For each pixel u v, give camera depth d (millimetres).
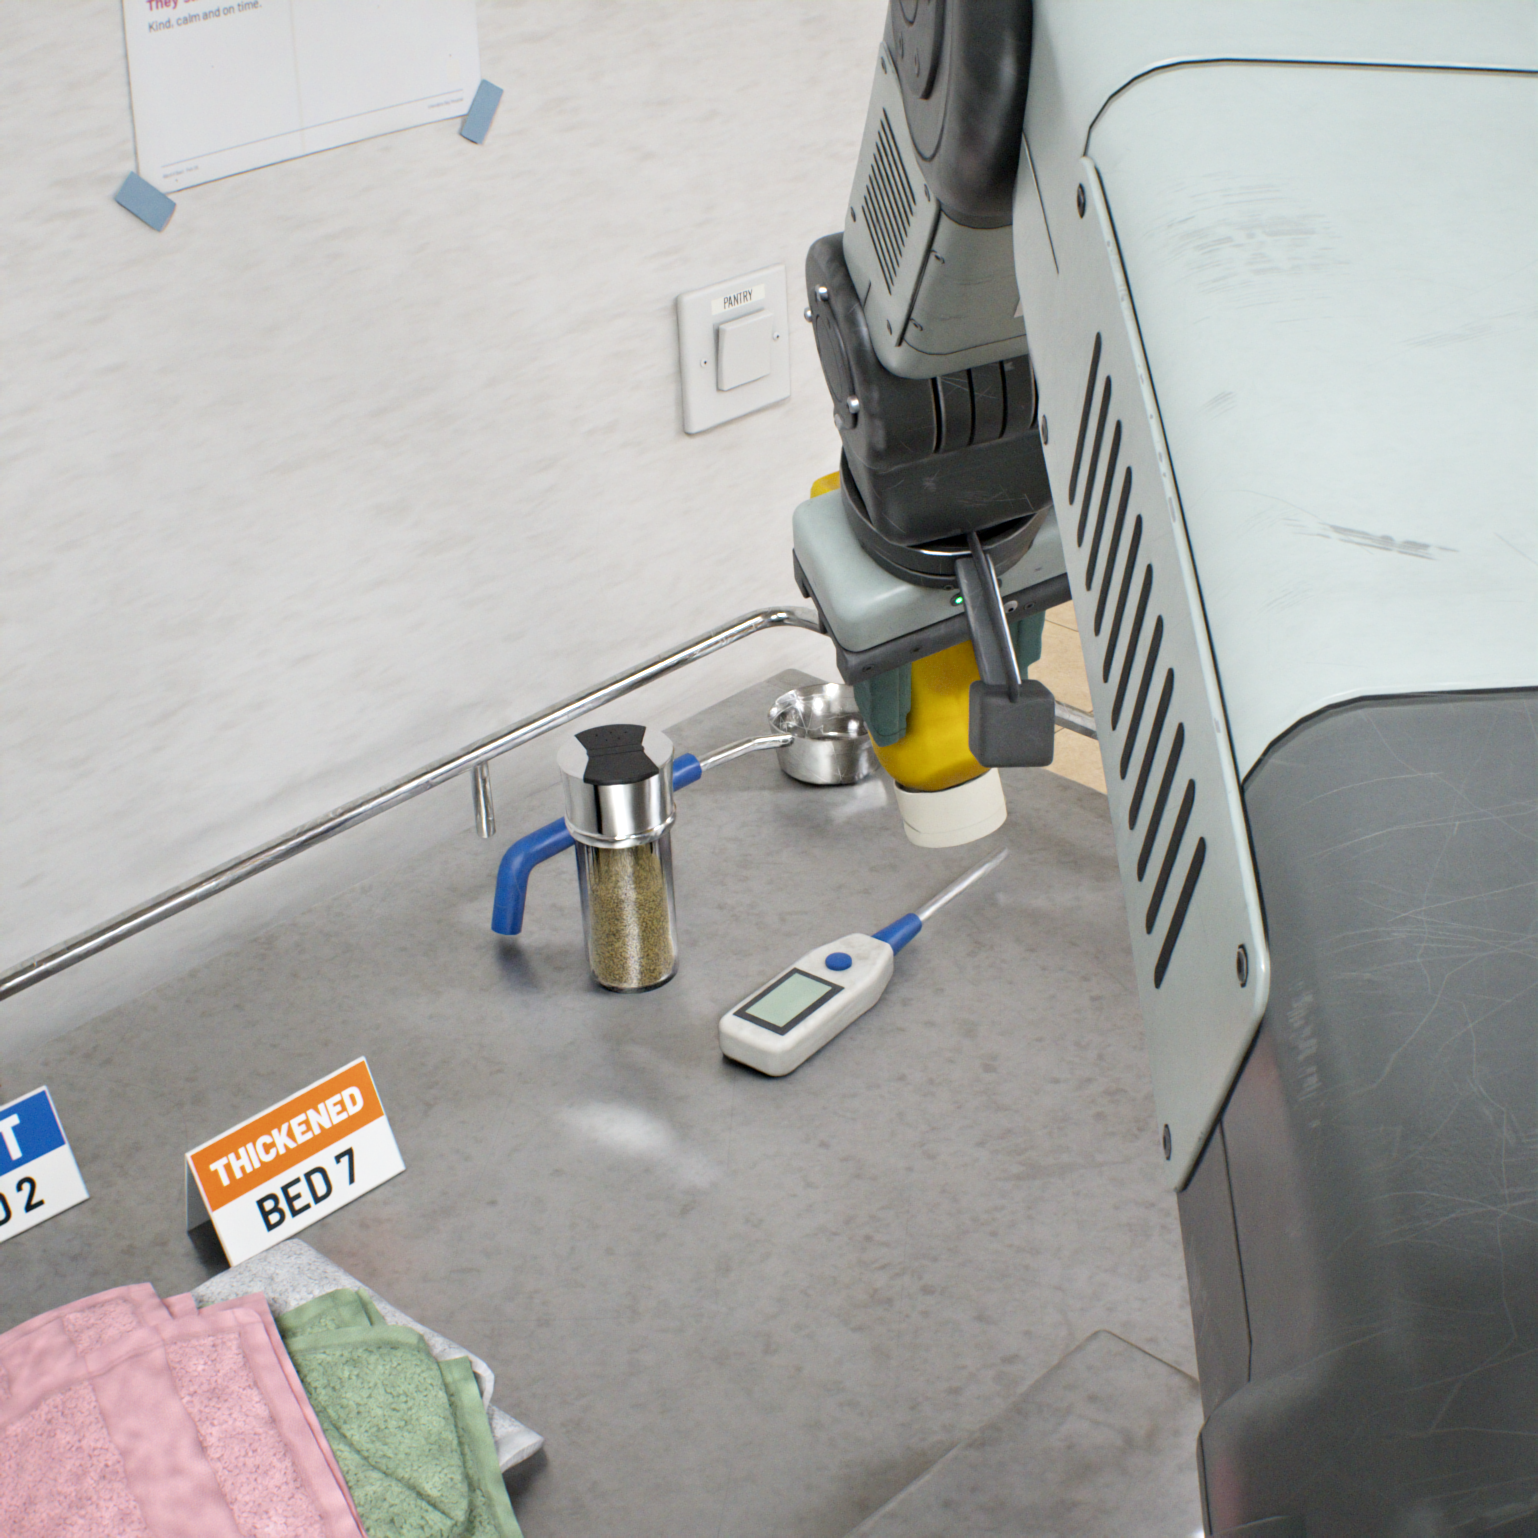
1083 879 1099
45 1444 698
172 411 1074
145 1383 706
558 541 1293
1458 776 211
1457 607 222
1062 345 293
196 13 1004
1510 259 249
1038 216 306
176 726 1137
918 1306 839
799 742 1174
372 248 1131
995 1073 966
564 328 1244
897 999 1018
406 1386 738
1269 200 252
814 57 1315
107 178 1003
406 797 1107
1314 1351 193
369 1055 995
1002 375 641
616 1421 791
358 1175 907
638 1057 987
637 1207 898
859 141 1367
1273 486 231
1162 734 250
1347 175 255
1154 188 257
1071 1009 1005
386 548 1203
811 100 1325
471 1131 945
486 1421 753
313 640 1186
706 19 1243
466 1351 776
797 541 768
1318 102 262
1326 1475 187
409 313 1162
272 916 1224
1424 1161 191
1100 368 270
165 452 1079
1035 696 699
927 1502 680
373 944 1074
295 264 1099
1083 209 272
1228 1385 225
